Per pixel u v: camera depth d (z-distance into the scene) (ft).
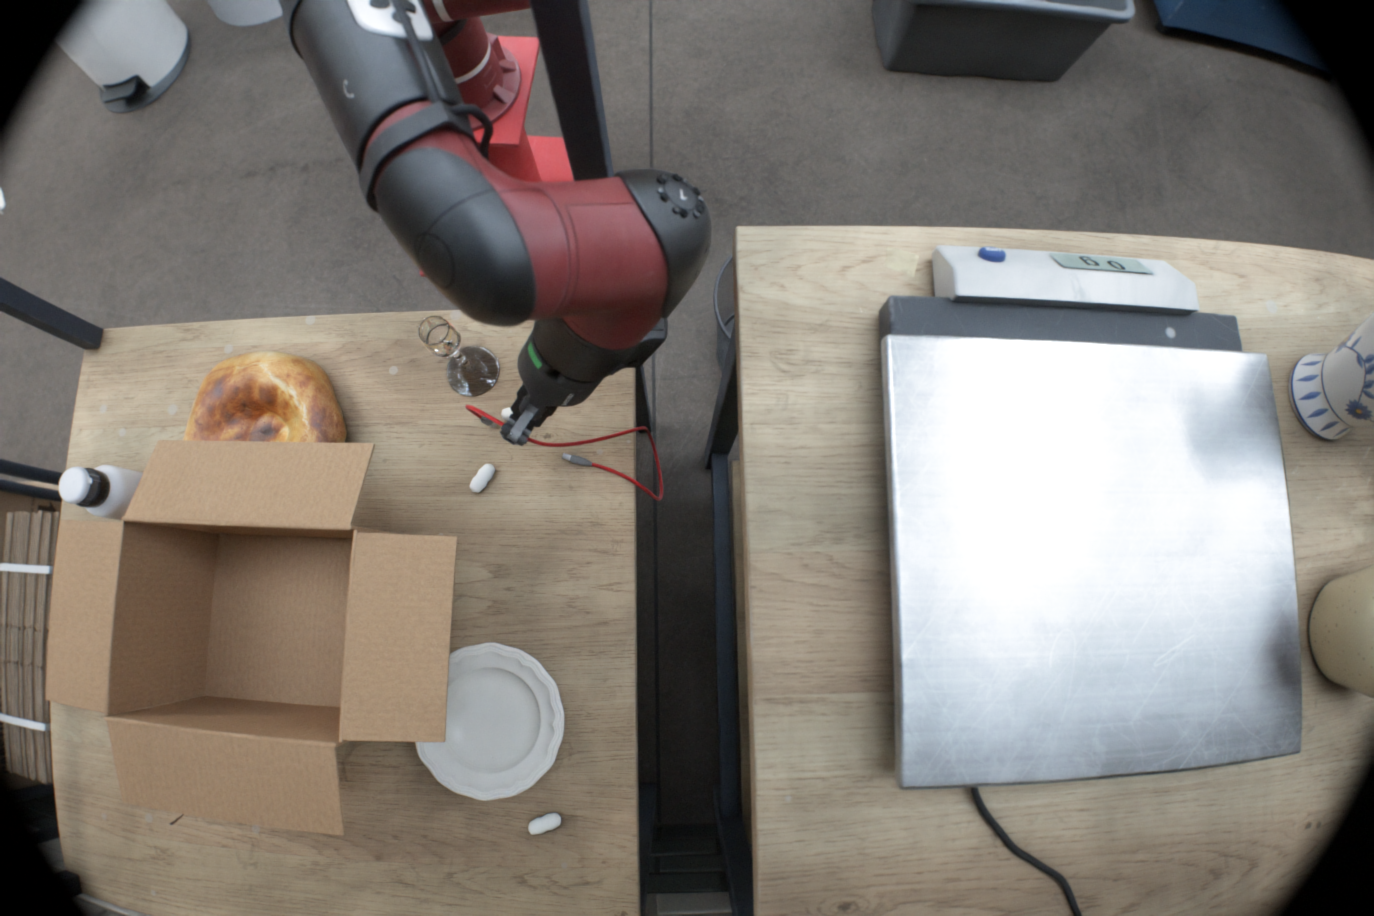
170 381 2.678
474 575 2.537
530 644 2.490
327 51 1.213
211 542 2.474
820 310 1.815
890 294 1.826
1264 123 5.336
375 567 2.009
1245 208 5.140
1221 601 1.488
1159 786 1.575
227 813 1.899
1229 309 1.835
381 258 4.947
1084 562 1.505
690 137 5.167
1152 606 1.486
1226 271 1.860
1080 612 1.483
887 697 1.620
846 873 1.538
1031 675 1.455
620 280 1.361
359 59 1.184
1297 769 1.575
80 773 2.351
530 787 2.390
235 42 5.373
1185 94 5.361
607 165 1.660
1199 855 1.536
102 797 2.336
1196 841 1.544
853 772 1.585
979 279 1.654
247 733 1.898
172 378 2.681
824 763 1.589
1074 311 1.683
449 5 2.614
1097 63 5.394
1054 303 1.668
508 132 3.644
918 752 1.423
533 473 2.616
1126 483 1.543
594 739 2.426
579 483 2.610
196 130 5.187
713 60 5.316
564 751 2.417
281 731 1.964
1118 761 1.417
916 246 1.855
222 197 5.055
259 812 1.898
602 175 1.694
